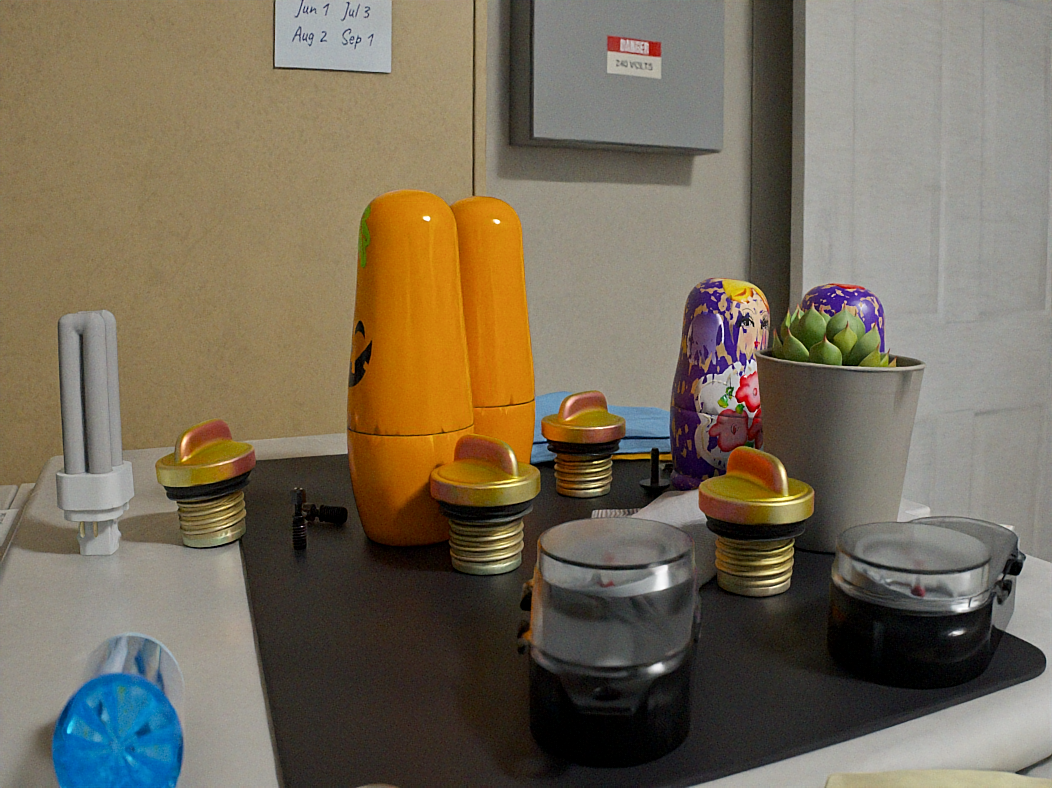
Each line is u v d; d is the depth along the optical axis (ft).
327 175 2.800
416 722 0.971
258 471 2.017
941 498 6.060
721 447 1.822
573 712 0.892
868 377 1.461
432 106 2.936
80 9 2.413
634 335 5.423
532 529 1.652
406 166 2.915
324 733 0.938
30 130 2.383
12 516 1.967
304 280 2.797
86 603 1.260
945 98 5.777
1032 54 6.200
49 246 2.437
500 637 1.195
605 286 5.305
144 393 2.600
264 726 0.961
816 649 1.163
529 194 5.037
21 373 2.430
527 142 4.802
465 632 1.207
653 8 4.933
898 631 1.049
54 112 2.409
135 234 2.549
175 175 2.587
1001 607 1.150
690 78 5.080
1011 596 1.225
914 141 5.656
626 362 5.414
